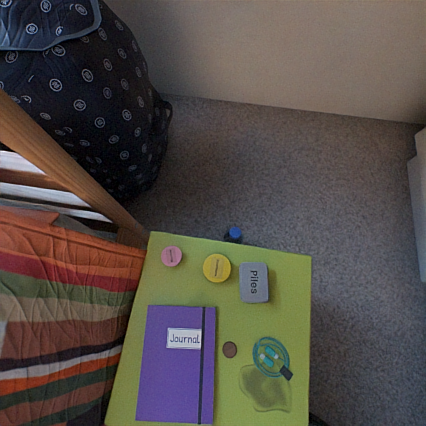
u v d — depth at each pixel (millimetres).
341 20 716
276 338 432
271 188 939
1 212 291
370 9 680
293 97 1006
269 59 866
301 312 446
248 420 394
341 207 911
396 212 903
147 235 678
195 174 962
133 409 400
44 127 421
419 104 942
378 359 748
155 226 893
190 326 427
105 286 399
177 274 470
